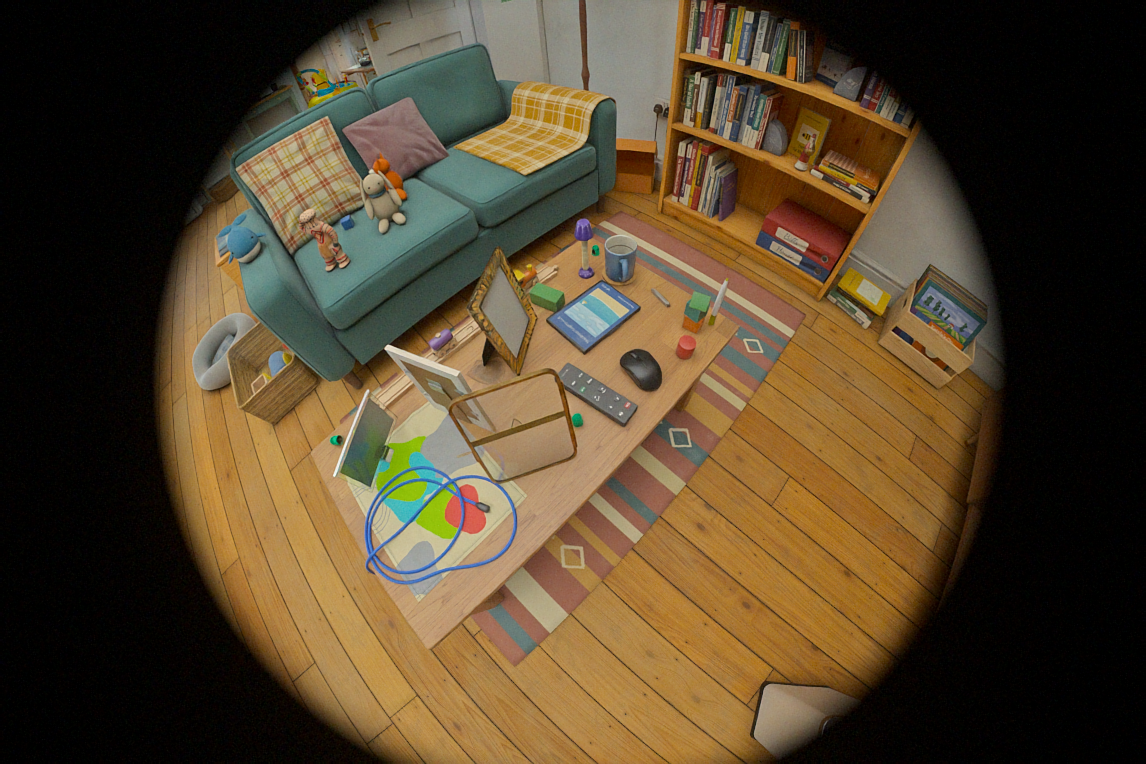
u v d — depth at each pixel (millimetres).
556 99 1310
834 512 943
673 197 1634
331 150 1043
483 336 822
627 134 1854
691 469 1055
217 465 1119
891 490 951
